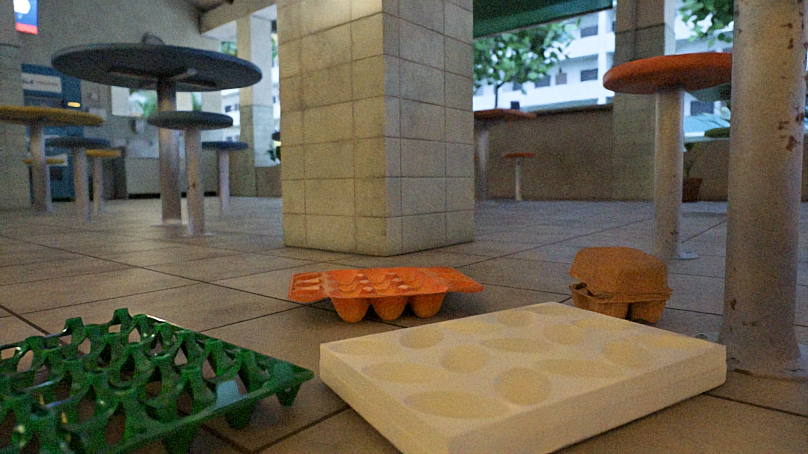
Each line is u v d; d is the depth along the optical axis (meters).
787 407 0.395
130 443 0.293
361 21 1.241
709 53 1.013
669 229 1.161
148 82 2.428
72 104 6.811
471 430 0.294
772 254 0.476
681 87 1.136
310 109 1.387
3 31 4.462
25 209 4.633
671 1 4.348
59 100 6.695
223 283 0.943
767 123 0.470
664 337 0.466
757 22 0.470
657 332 0.474
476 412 0.345
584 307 0.682
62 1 7.334
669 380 0.393
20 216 3.439
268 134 8.312
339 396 0.432
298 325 0.654
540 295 0.801
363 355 0.467
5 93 4.484
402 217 1.281
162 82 2.312
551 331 0.506
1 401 0.352
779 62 0.462
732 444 0.341
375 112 1.232
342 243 1.341
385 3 1.201
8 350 0.569
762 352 0.481
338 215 1.344
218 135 9.336
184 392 0.442
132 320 0.528
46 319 0.702
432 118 1.363
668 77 1.066
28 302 0.809
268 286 0.909
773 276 0.477
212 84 2.516
